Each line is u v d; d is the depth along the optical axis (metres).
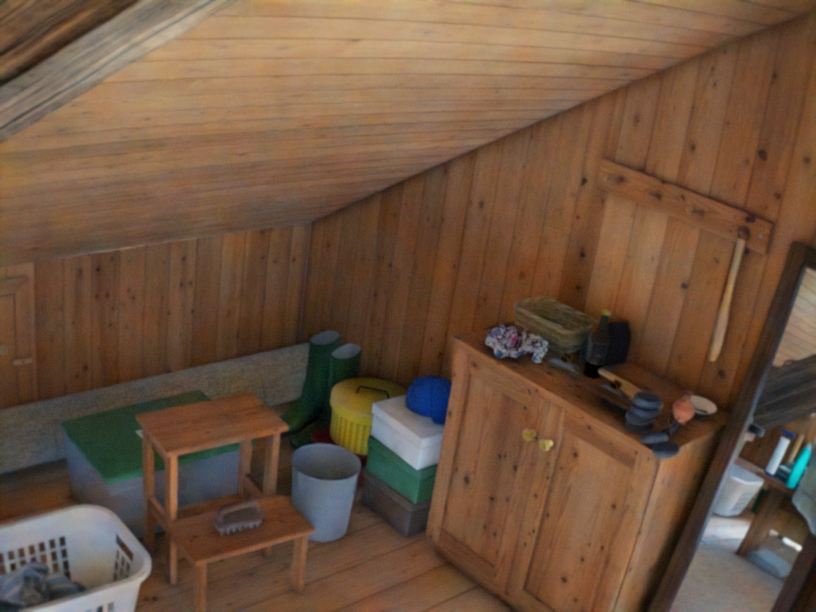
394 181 3.504
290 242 3.971
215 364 3.773
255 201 3.220
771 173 2.419
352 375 3.707
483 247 3.279
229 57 1.709
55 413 3.260
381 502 3.324
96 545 2.709
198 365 3.892
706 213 2.577
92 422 3.101
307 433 3.698
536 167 3.040
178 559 2.954
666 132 2.649
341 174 3.127
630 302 2.852
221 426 2.788
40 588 2.481
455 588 3.029
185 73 1.730
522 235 3.136
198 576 2.628
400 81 2.169
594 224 2.906
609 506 2.541
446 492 3.028
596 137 2.841
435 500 3.075
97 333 3.507
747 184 2.481
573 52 2.243
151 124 2.000
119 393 3.449
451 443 2.972
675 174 2.653
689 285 2.682
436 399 3.188
